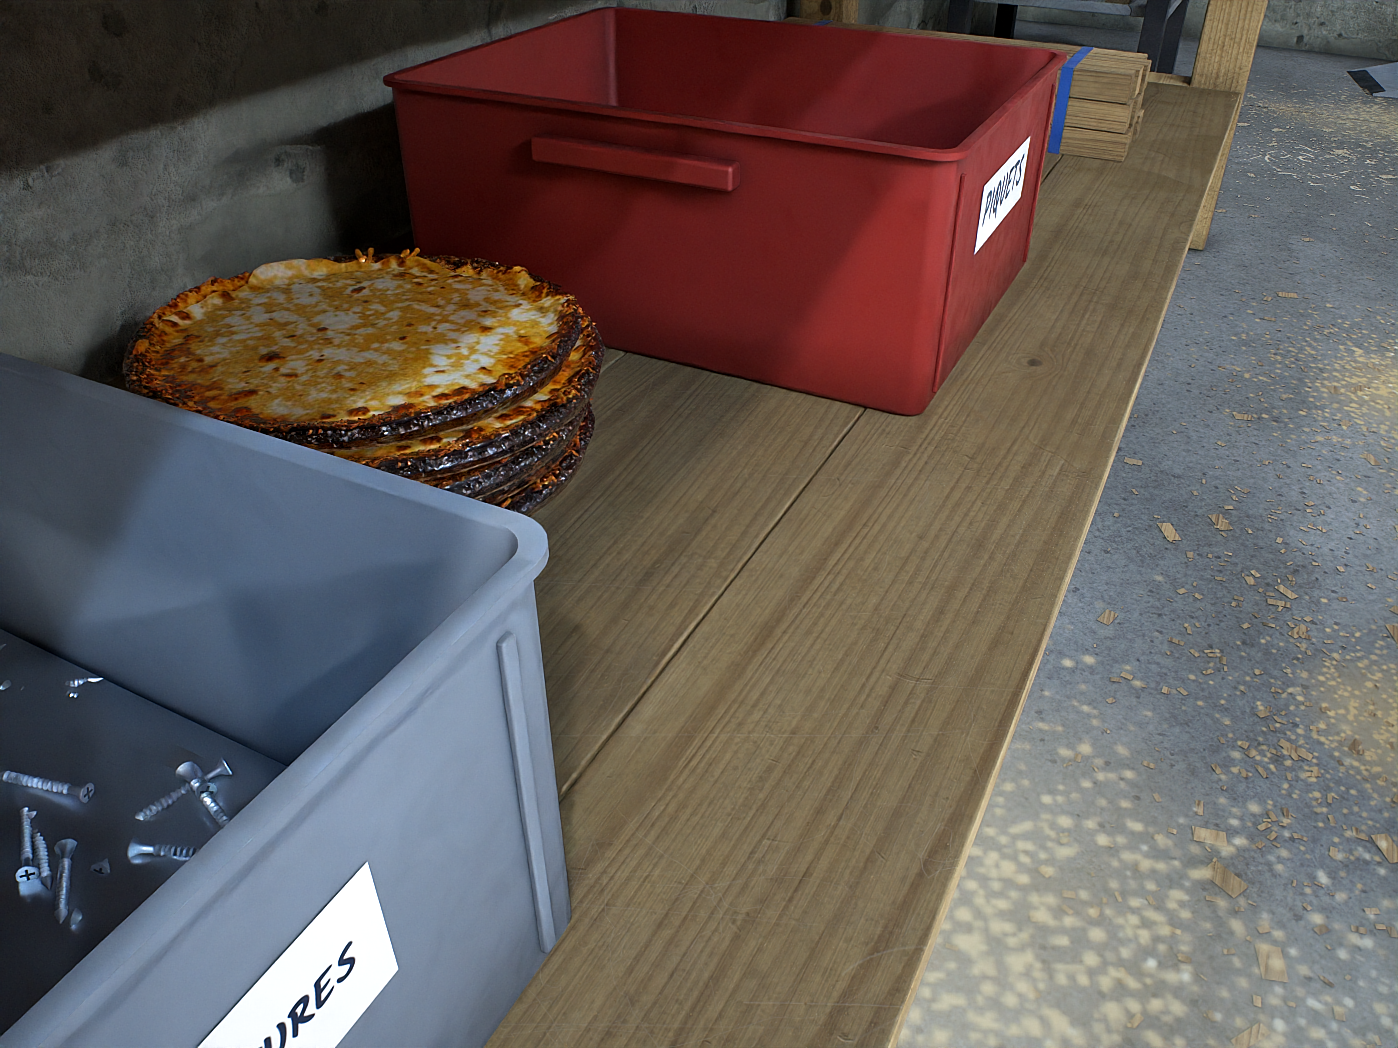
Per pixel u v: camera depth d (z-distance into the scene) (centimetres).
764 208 65.8
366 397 55.1
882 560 56.9
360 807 25.1
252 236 86.0
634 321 74.7
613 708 48.0
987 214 70.5
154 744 43.6
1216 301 138.9
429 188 76.9
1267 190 176.5
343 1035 26.8
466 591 32.1
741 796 43.9
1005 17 254.0
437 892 29.4
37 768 42.0
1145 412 114.8
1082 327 80.5
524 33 86.1
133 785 41.7
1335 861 67.3
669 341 74.2
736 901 39.8
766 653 51.0
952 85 85.5
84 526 41.3
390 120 96.3
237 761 42.8
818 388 70.7
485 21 104.1
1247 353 126.5
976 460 65.0
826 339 68.6
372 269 70.1
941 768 45.1
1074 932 63.4
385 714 24.2
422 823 27.8
